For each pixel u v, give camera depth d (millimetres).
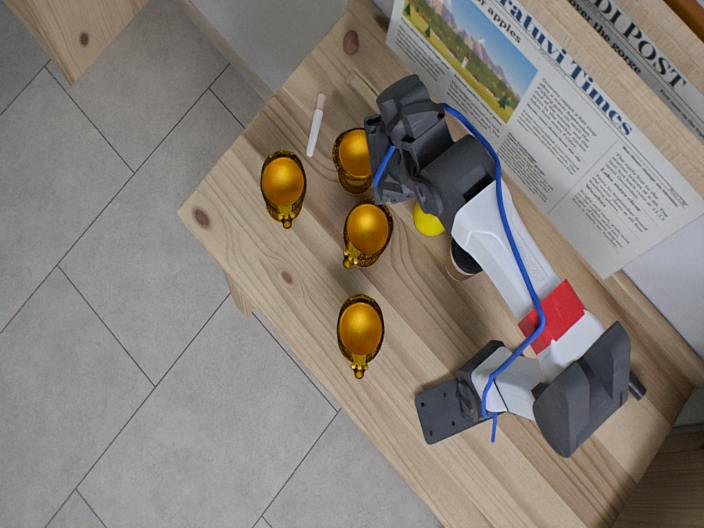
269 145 1202
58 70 1991
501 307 1174
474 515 1105
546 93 750
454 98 905
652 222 749
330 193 1193
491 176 762
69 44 1860
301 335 1142
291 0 1468
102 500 1771
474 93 861
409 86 804
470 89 862
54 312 1856
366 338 1095
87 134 1959
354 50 1231
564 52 685
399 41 919
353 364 1059
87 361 1837
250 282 1154
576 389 690
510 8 705
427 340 1155
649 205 734
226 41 1955
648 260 1078
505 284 749
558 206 878
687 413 1289
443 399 1127
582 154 770
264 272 1159
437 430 1117
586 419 729
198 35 2040
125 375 1837
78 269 1883
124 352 1848
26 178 1922
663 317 1138
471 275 1105
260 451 1823
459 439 1127
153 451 1804
